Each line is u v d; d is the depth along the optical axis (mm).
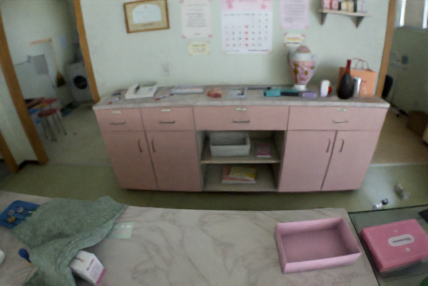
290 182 1753
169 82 1838
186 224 567
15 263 426
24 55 3089
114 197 1947
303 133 1524
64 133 3227
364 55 1577
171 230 550
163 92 1703
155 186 1881
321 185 1750
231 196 1921
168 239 525
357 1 1292
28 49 3155
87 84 4280
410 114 2775
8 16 2598
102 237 494
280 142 1700
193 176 1790
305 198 1834
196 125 1556
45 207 589
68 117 3844
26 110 2164
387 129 2865
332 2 1324
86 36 1664
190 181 1820
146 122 1572
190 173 1777
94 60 1771
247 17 1530
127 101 1564
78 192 2006
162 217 590
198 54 1702
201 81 1816
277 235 483
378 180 1938
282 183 1764
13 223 539
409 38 2924
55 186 2084
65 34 4050
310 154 1607
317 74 1703
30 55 3222
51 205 603
